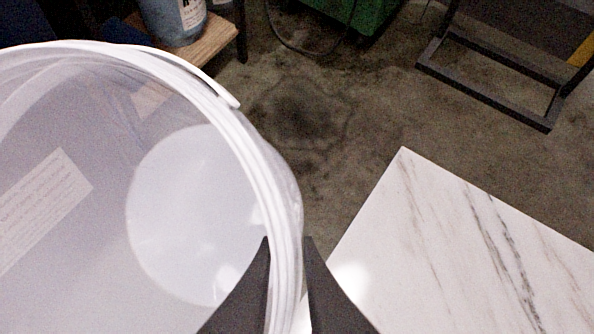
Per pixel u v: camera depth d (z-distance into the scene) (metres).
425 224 0.700
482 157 1.620
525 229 0.707
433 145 1.633
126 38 1.358
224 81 1.724
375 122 1.670
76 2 0.947
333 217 1.460
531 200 1.541
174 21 1.430
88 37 1.046
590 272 0.677
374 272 0.655
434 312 0.631
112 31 1.367
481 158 1.617
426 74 1.811
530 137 1.681
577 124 1.728
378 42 1.887
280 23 1.907
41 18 0.717
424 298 0.640
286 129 1.627
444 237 0.691
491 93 1.728
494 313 0.636
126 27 1.380
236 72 1.751
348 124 1.657
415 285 0.649
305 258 0.170
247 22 1.898
